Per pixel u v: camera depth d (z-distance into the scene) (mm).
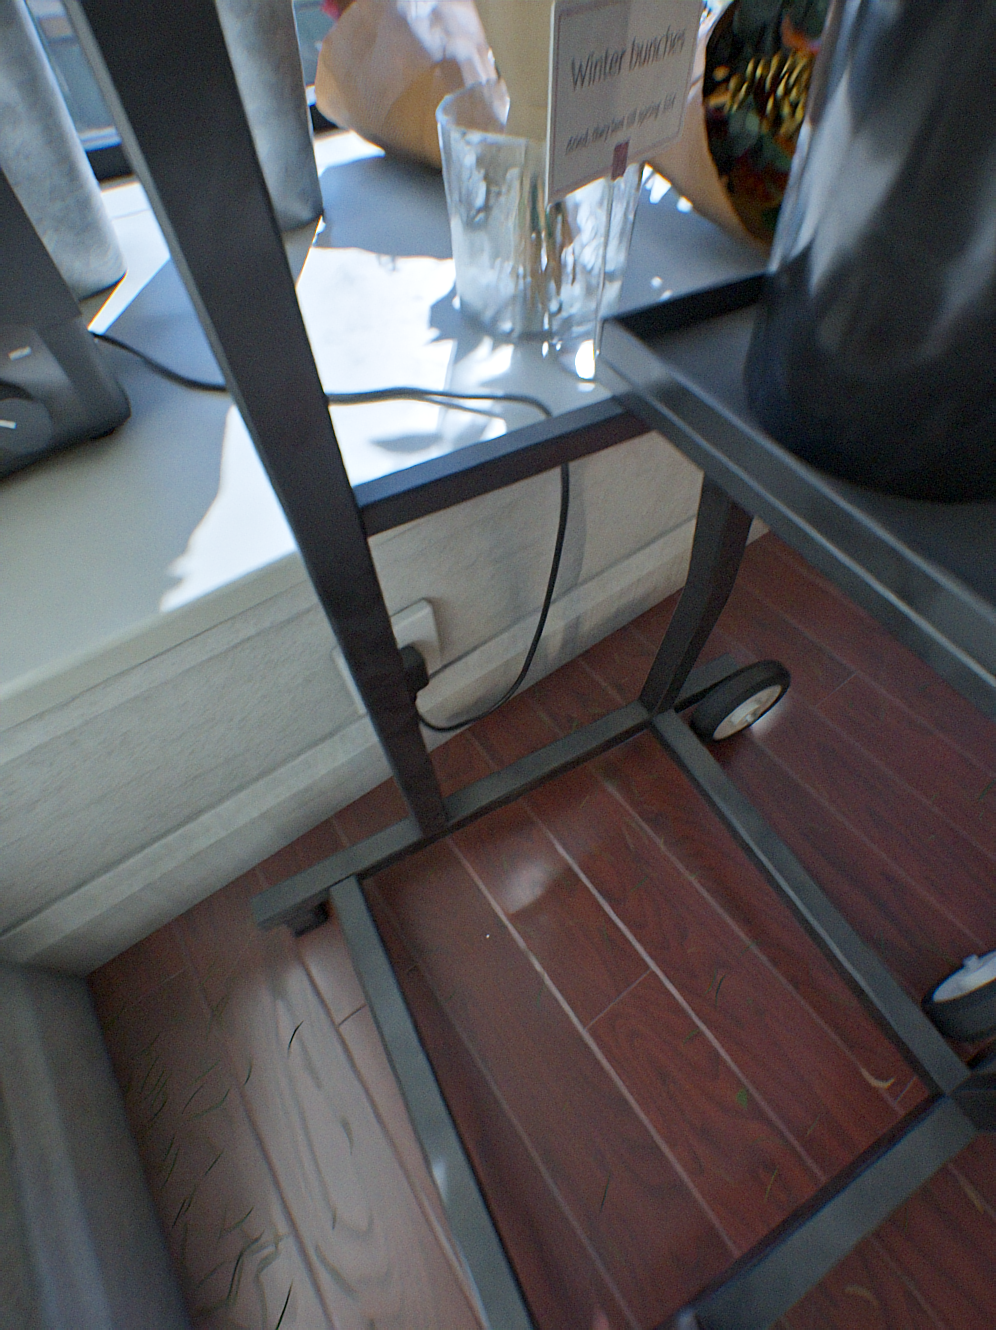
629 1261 409
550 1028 487
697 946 520
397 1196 430
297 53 521
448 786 608
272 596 351
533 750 629
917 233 143
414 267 542
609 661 692
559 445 240
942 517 189
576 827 582
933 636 165
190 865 500
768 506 199
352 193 647
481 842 575
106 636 307
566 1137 448
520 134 389
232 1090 467
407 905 543
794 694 663
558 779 610
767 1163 437
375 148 707
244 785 495
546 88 365
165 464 386
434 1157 388
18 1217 344
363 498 218
